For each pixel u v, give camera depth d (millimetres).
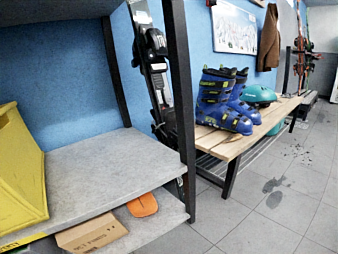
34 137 489
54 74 461
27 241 190
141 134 618
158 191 739
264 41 1077
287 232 511
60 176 382
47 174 388
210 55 888
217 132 709
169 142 582
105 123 665
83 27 444
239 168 1025
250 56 1171
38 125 487
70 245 336
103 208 290
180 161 430
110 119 673
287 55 1480
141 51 459
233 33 908
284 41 1564
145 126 806
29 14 263
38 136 499
